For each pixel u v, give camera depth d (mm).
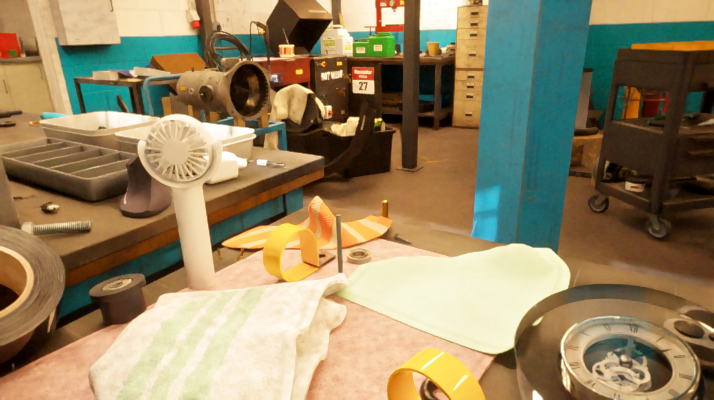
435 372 288
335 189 3491
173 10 4568
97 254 525
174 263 659
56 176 679
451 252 587
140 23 4306
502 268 513
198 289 508
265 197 744
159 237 591
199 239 490
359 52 5771
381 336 422
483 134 2024
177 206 477
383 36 5629
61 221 584
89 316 472
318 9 5577
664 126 2360
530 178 1849
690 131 2400
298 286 419
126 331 370
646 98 4603
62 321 579
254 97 2947
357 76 5817
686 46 2344
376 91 5736
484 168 2052
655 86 2389
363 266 531
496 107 1915
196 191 475
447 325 433
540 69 1704
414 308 461
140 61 4367
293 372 335
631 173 3204
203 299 415
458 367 294
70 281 506
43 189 710
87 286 558
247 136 831
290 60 4861
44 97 5820
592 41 5116
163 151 453
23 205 643
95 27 3850
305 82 5384
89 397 360
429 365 293
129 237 555
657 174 2429
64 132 945
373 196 3322
